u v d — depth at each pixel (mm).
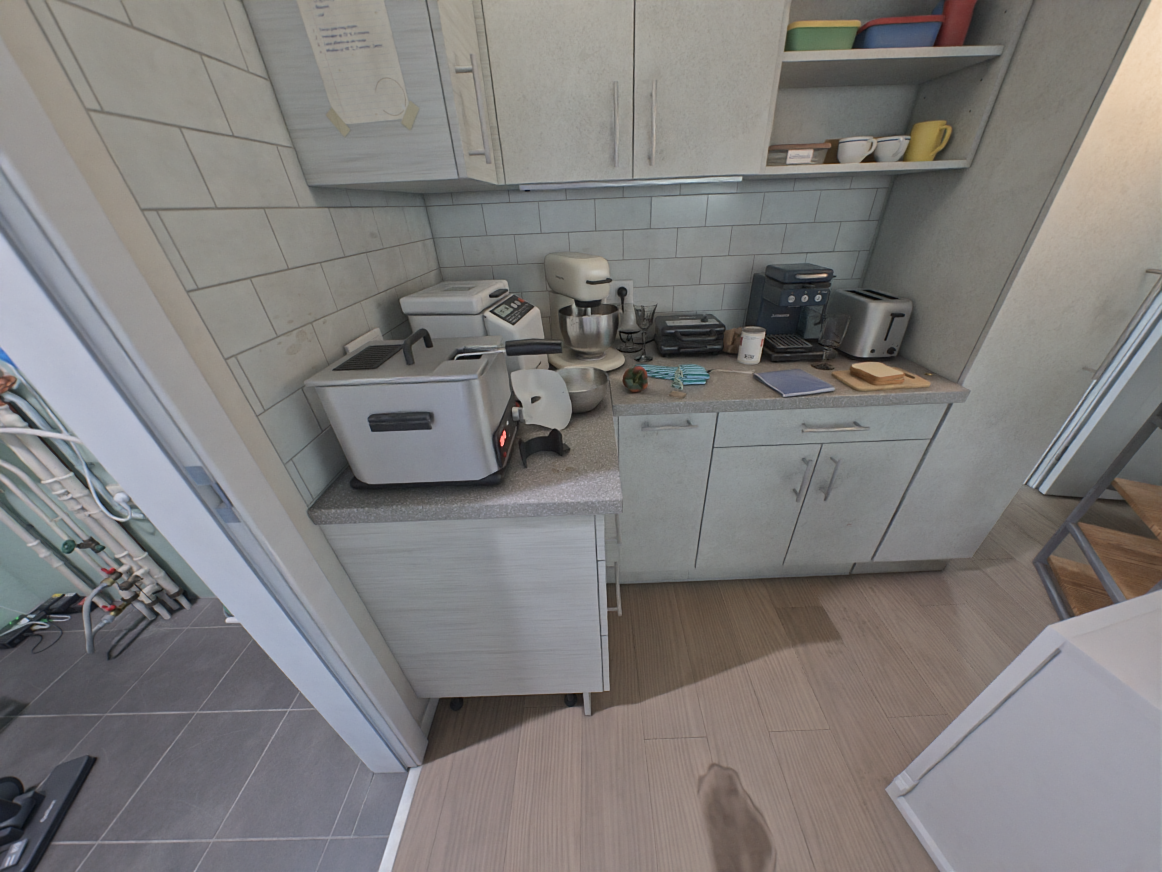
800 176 1233
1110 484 1407
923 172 1213
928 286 1215
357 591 887
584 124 983
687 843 975
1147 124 801
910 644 1386
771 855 950
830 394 1094
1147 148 823
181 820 1042
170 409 506
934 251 1188
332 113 720
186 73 546
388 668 1008
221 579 663
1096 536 1452
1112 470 1385
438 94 710
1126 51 741
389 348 787
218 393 581
